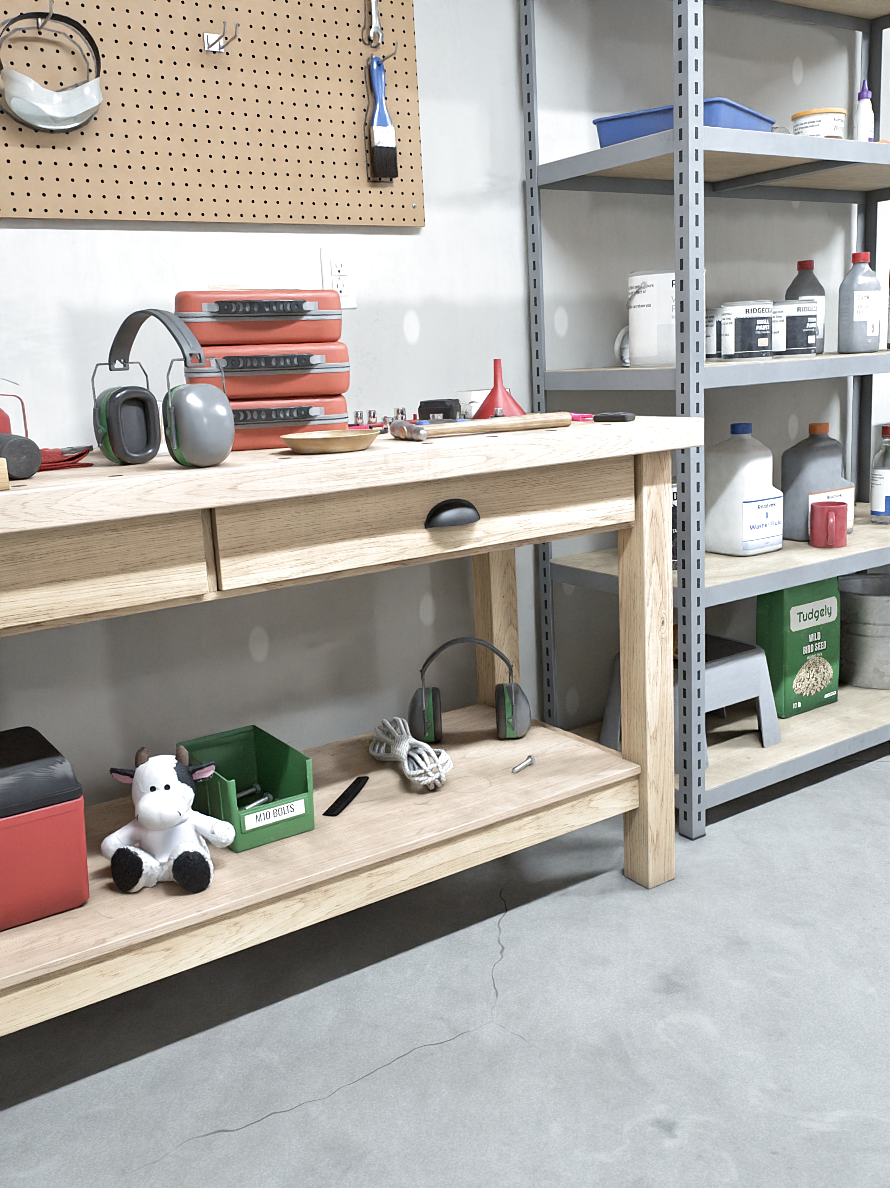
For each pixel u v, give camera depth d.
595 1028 1.673
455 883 2.154
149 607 1.487
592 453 1.792
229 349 1.675
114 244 1.954
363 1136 1.467
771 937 1.901
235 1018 1.748
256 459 1.554
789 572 2.332
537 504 1.815
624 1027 1.672
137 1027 1.737
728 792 2.326
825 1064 1.563
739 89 2.738
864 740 2.572
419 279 2.309
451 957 1.891
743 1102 1.494
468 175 2.339
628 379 2.225
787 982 1.766
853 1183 1.342
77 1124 1.520
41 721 2.005
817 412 3.083
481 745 2.197
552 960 1.865
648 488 1.935
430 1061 1.616
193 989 1.835
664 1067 1.575
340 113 2.132
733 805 2.446
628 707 2.054
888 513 2.779
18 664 1.967
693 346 2.076
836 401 3.122
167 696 2.133
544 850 2.276
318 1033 1.697
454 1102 1.525
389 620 2.392
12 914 1.556
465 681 2.532
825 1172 1.362
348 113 2.141
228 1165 1.427
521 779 2.012
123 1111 1.542
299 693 2.294
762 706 2.496
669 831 2.096
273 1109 1.530
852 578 3.046
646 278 2.224
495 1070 1.588
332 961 1.898
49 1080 1.618
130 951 1.542
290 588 2.247
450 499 1.715
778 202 2.874
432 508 1.699
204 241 2.043
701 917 1.979
